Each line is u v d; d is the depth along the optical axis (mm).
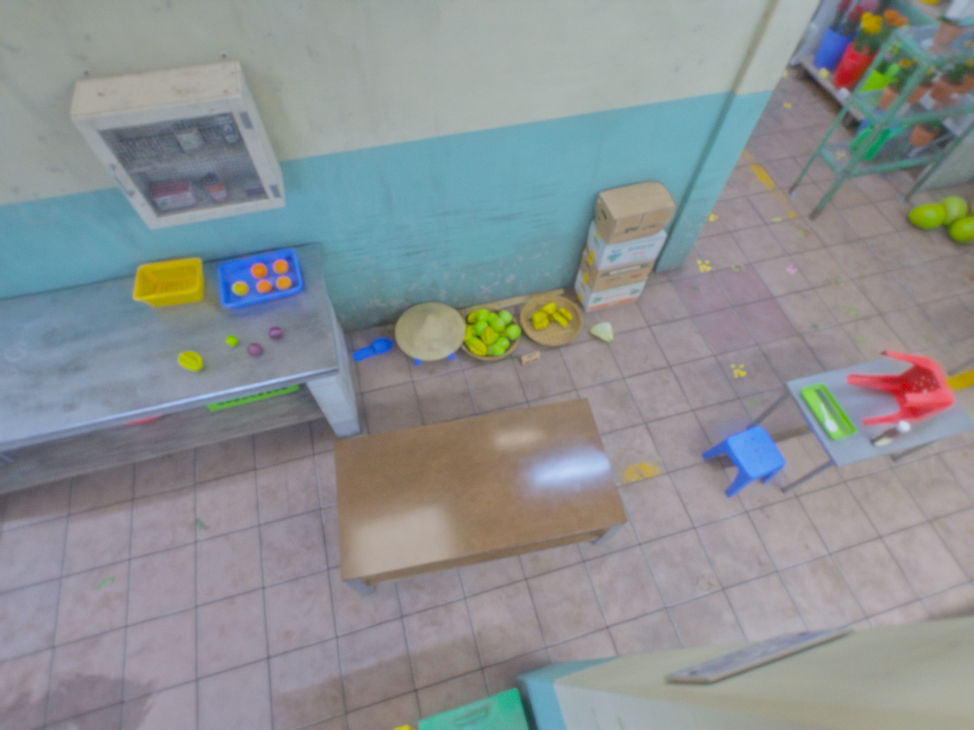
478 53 1972
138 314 2264
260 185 2053
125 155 1827
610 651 2375
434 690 2280
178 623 2382
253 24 1689
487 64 2017
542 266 3178
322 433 2865
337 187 2298
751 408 3018
